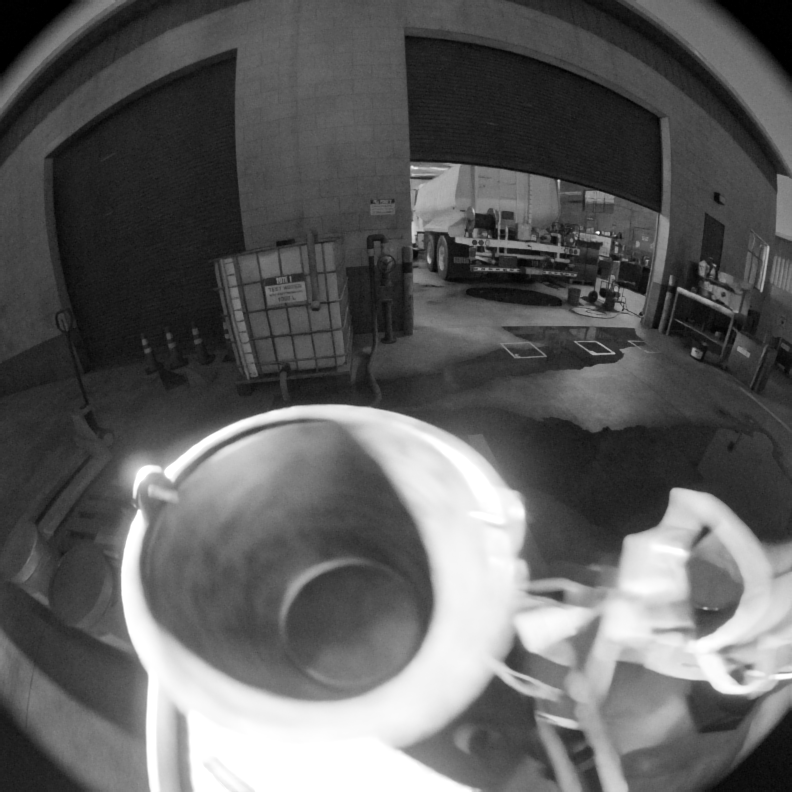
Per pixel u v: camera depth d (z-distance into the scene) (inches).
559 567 7.98
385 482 13.19
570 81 80.06
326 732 3.15
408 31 65.08
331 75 74.29
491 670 10.24
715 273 105.18
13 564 12.80
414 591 14.29
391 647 11.63
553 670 5.02
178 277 118.75
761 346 71.73
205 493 10.04
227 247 116.44
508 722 7.54
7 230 55.39
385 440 12.30
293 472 13.12
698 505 3.02
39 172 49.85
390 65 73.92
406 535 13.64
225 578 9.94
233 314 77.74
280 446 12.45
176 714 6.23
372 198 106.72
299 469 13.19
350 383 94.70
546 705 6.93
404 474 12.38
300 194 102.08
